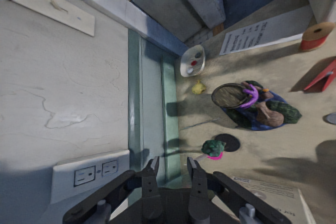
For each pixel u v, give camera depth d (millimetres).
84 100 218
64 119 194
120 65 281
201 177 101
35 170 165
